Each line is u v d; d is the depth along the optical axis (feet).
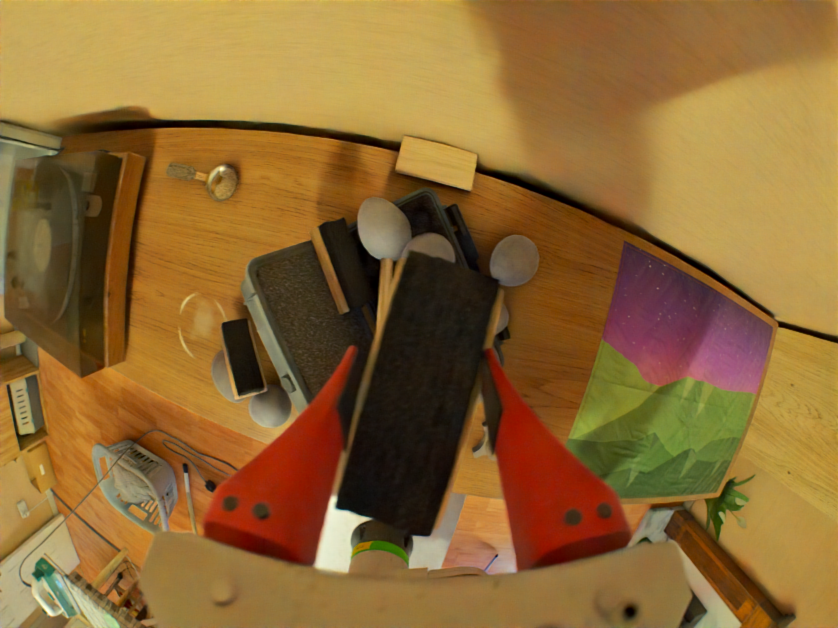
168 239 1.502
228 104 1.224
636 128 0.680
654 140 0.686
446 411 0.413
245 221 1.492
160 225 1.491
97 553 5.100
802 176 0.356
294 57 0.796
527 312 1.541
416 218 1.434
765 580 1.882
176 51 0.692
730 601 2.153
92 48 0.523
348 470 0.399
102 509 4.741
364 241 1.292
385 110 1.141
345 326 1.349
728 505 3.137
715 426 1.639
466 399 0.416
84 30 0.415
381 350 0.430
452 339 0.432
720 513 2.959
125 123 1.443
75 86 0.754
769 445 1.486
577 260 1.504
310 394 1.114
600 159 0.976
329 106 1.184
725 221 0.867
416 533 0.380
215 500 0.212
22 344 4.105
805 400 1.210
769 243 0.763
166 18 0.501
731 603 2.114
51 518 4.632
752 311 1.521
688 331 1.544
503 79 0.728
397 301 0.443
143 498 3.810
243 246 1.509
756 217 0.682
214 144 1.432
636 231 1.607
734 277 1.412
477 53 0.644
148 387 1.626
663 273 1.500
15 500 3.378
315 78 0.938
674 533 4.099
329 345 1.253
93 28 0.425
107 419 4.337
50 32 0.344
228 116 1.400
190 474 4.409
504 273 1.306
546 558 0.193
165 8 0.457
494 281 0.446
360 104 1.122
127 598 4.366
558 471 0.245
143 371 1.612
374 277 1.471
